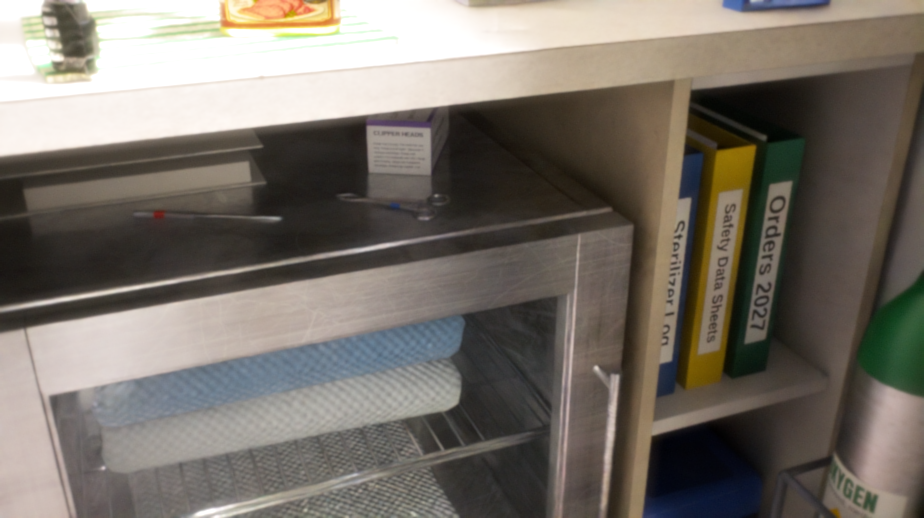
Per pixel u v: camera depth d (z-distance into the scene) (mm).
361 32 755
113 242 834
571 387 934
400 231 857
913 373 815
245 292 755
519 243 838
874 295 1034
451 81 708
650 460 1223
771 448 1226
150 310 731
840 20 825
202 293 751
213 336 761
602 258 880
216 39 731
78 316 716
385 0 906
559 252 858
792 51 818
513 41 746
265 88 657
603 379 916
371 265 797
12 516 760
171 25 777
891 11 861
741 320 1058
